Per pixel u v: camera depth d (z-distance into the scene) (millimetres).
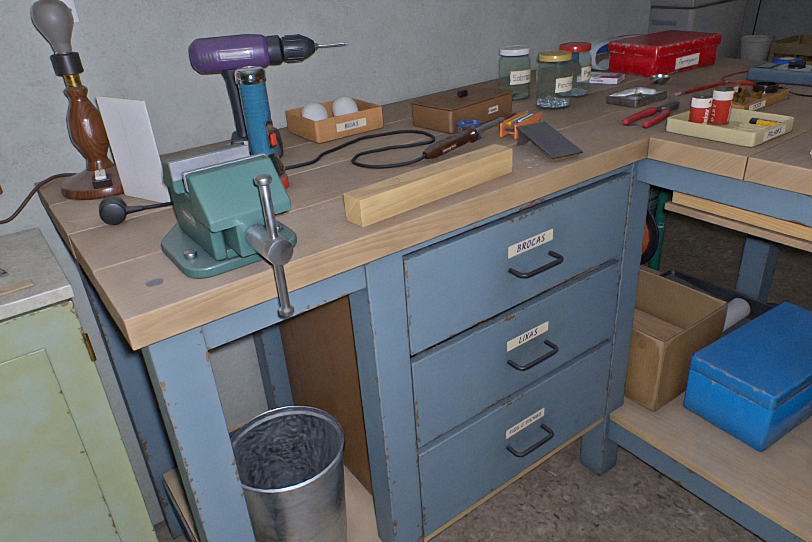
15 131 1081
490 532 1443
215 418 822
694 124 1098
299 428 1210
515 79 1418
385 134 1249
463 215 917
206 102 1253
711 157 1045
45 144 1114
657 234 1921
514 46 1443
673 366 1447
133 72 1157
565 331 1250
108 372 1325
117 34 1121
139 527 1150
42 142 1110
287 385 1527
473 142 1129
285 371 1509
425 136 1228
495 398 1186
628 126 1195
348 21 1375
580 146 1105
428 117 1257
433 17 1502
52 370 957
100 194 1017
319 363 1308
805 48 3295
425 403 1068
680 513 1459
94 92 1131
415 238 876
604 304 1303
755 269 1747
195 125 1255
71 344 963
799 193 981
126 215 914
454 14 1535
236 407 1551
